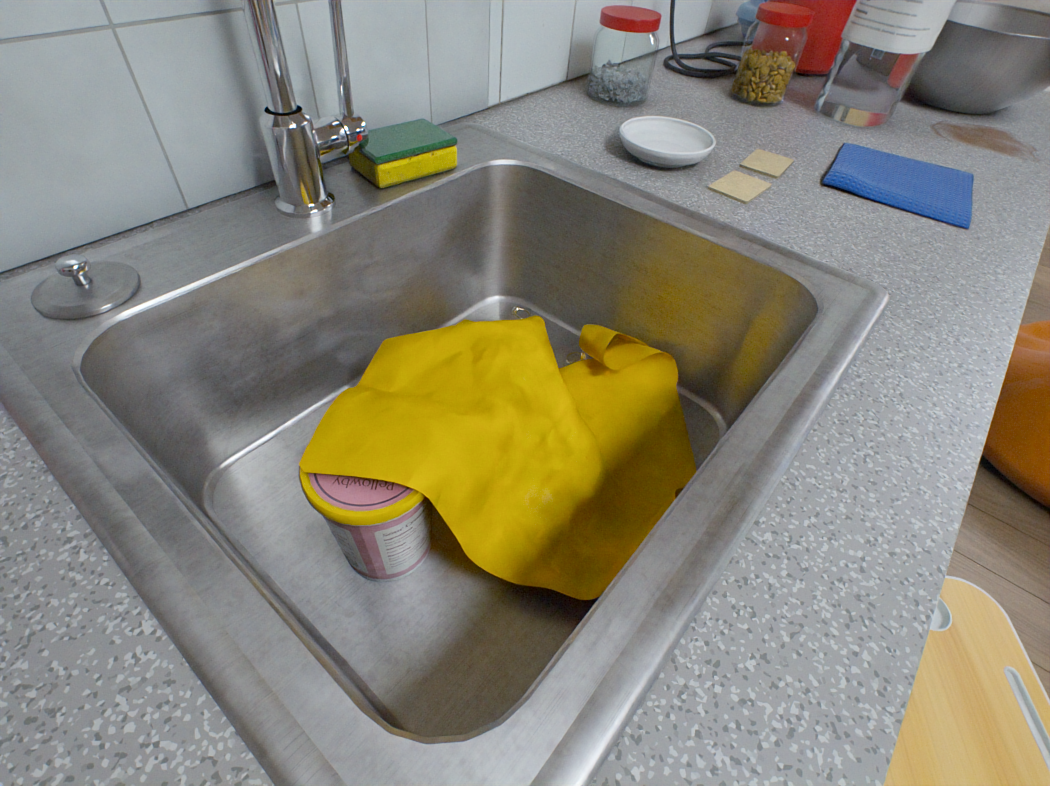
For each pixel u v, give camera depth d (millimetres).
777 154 653
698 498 299
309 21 477
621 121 699
